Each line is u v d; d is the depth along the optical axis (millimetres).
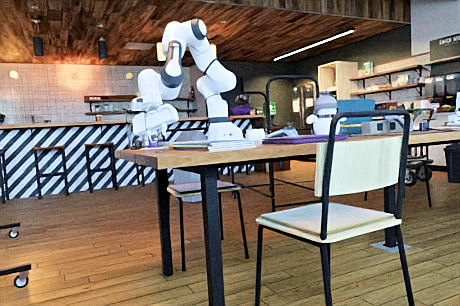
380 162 1206
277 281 1907
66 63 7929
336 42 7448
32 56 7077
